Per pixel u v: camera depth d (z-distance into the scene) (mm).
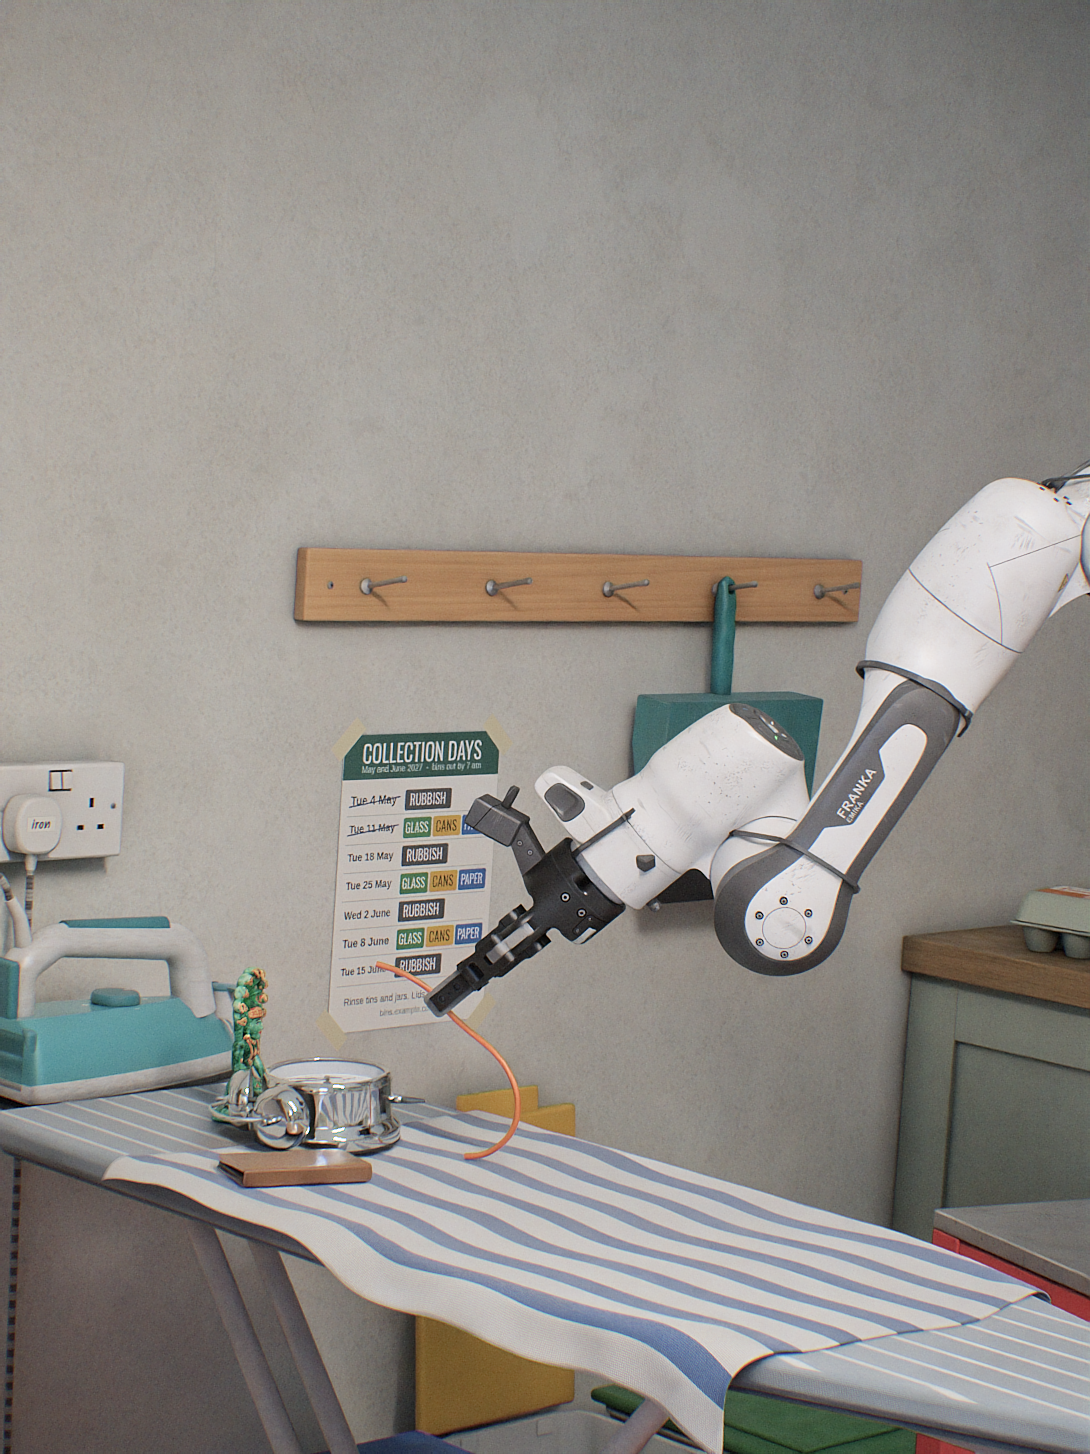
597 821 2569
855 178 3644
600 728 3461
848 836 2488
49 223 2899
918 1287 2344
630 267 3413
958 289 3792
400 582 3145
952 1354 2182
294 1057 3214
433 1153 2665
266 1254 2775
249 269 3062
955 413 3814
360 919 3252
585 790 2588
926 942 3829
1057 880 4059
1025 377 3898
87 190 2924
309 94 3088
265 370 3089
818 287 3622
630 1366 2183
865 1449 3315
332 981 3235
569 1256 2368
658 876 2572
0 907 2948
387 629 3235
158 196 2979
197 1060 2914
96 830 2968
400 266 3192
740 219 3521
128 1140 2644
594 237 3372
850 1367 2137
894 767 2483
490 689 3342
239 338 3063
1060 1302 2632
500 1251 2370
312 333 3124
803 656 3675
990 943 3837
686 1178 2626
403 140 3176
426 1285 2302
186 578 3052
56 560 2947
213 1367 3187
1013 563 2484
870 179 3662
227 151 3028
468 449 3283
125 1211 3088
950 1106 3838
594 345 3390
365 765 3233
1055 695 4012
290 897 3187
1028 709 3977
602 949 3502
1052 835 4041
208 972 2932
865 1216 3869
